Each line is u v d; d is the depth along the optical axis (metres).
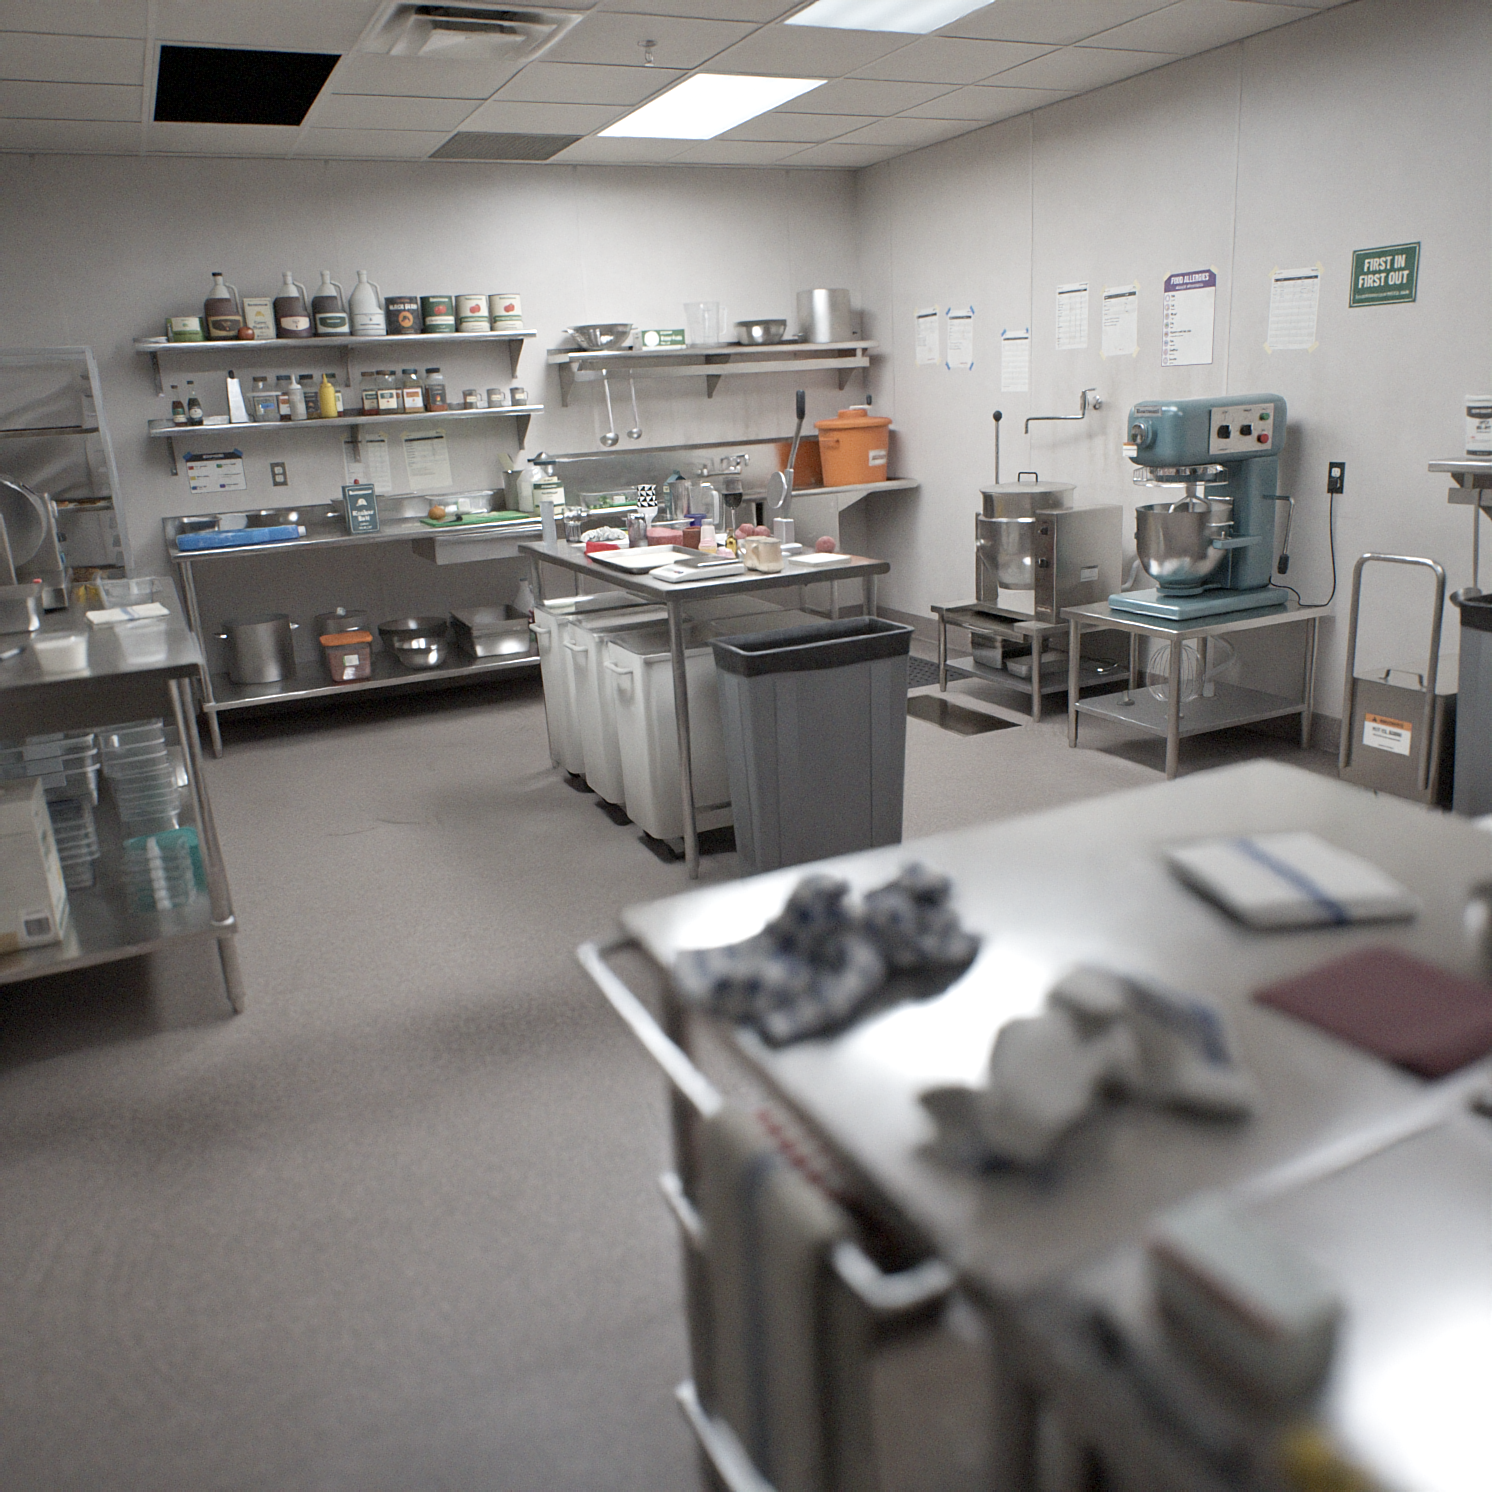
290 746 5.669
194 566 5.995
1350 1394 0.746
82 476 5.708
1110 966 1.293
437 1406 1.895
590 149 5.965
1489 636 3.503
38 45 3.838
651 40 4.164
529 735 5.625
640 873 3.943
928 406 6.775
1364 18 4.158
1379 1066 1.086
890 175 6.735
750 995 1.224
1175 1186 0.943
